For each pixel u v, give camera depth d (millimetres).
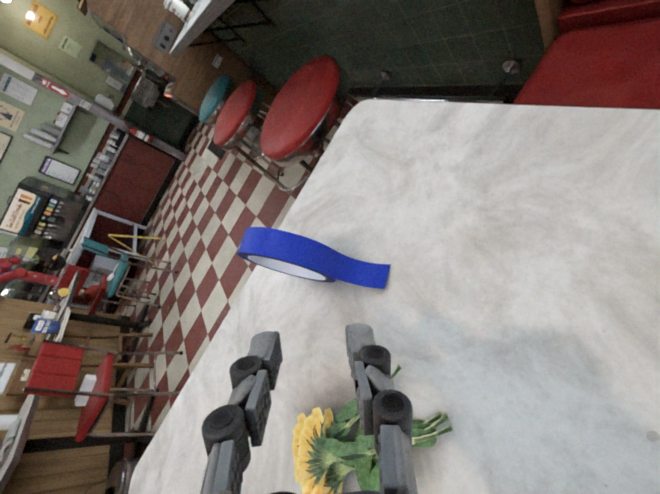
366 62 1379
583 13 511
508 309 179
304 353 288
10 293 4833
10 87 4212
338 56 1479
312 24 1347
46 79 3838
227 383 363
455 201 232
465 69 1044
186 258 3061
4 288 4764
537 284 173
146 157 4843
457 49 979
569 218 174
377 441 93
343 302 276
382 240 270
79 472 2119
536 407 154
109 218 4927
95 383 1881
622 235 155
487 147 229
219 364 392
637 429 128
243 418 91
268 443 278
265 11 1486
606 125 178
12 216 4321
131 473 1807
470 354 185
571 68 500
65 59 4385
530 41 801
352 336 131
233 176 2953
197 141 4876
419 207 254
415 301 225
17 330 2812
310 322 298
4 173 4547
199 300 2425
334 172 365
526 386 160
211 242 2716
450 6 844
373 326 243
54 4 4111
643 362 134
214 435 85
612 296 149
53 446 1857
